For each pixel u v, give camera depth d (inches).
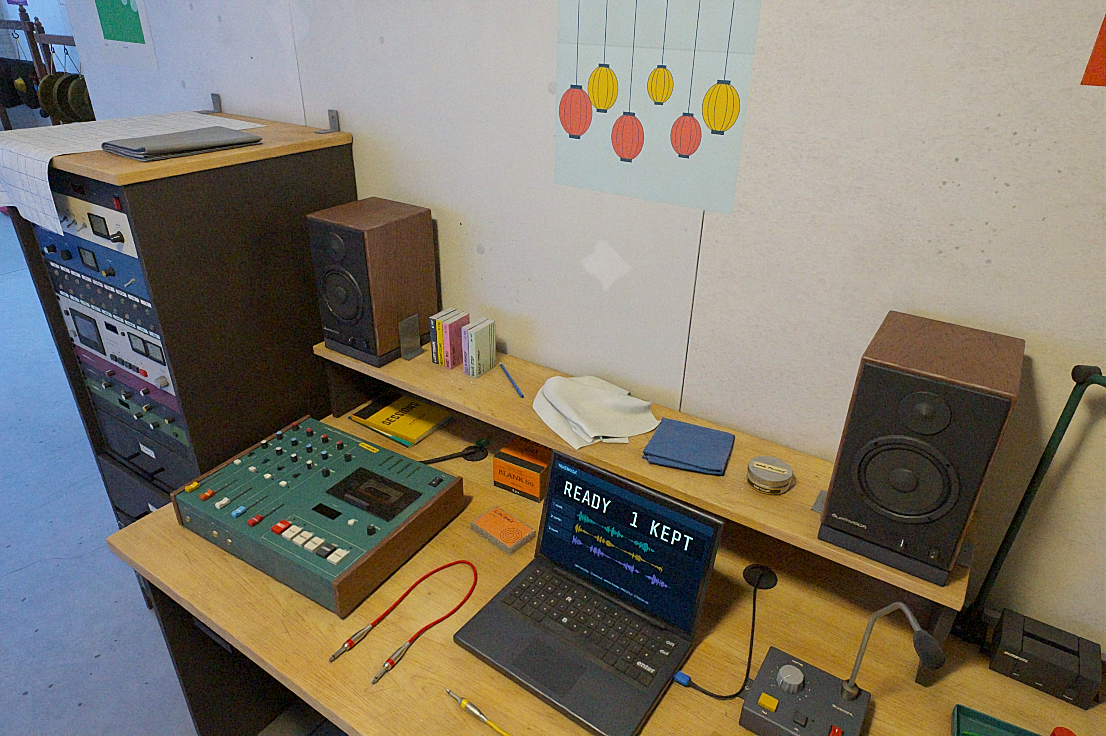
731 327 49.37
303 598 47.17
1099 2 32.44
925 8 36.20
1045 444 40.87
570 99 49.38
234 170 54.81
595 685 40.75
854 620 46.36
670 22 43.48
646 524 44.16
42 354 141.71
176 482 65.90
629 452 49.17
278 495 51.76
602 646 43.11
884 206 40.86
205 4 67.84
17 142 55.32
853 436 37.66
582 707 39.47
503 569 49.91
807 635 45.19
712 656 43.60
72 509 99.68
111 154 52.97
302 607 46.48
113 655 77.95
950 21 35.82
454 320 58.23
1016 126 35.94
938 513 36.47
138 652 78.36
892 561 39.31
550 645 43.21
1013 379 33.97
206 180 53.13
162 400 60.68
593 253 53.54
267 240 59.01
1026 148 36.06
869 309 43.57
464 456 61.89
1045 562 43.42
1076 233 36.24
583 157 50.57
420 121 58.22
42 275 64.48
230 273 56.96
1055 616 44.34
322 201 62.66
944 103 37.30
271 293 60.79
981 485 35.09
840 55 39.18
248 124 65.75
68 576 88.30
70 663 76.92
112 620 82.27
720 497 44.89
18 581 87.40
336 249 56.10
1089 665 40.62
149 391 61.41
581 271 54.82
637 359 55.02
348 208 58.94
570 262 55.09
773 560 51.22
